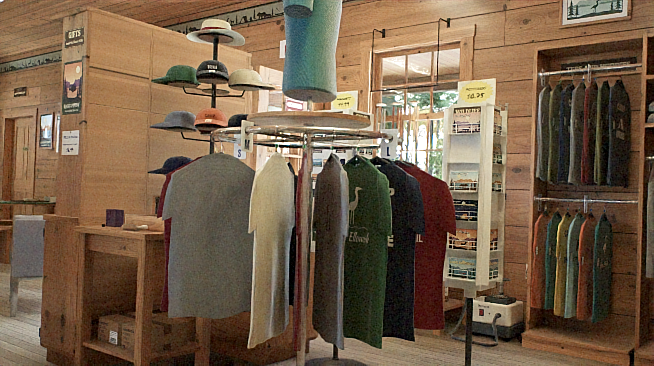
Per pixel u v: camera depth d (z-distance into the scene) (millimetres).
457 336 4327
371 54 5454
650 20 4077
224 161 2436
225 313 2434
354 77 5561
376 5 5438
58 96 8785
